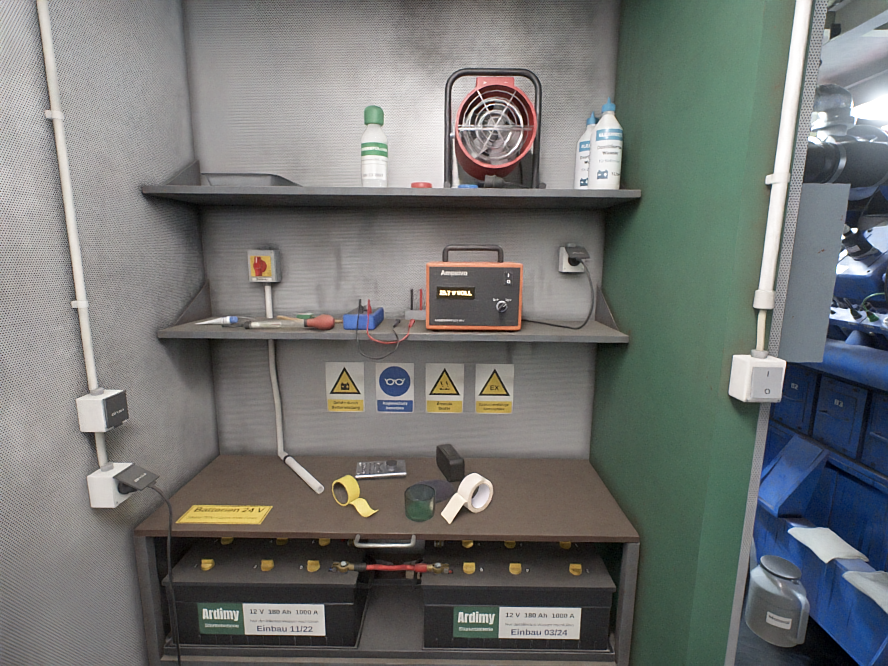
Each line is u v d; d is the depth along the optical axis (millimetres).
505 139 1207
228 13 1278
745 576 854
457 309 1164
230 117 1326
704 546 843
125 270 1062
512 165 1147
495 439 1497
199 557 1226
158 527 1093
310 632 1162
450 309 1165
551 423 1486
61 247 887
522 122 1105
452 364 1452
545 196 1101
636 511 1126
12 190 786
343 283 1409
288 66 1301
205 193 1105
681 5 932
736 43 750
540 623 1153
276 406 1462
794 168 725
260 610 1152
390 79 1305
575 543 1301
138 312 1108
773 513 1874
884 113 2886
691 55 891
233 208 1372
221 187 1102
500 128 1133
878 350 1371
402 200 1205
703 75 848
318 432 1496
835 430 1783
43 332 849
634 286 1153
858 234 1381
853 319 1369
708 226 826
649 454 1057
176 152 1255
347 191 1101
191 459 1344
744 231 742
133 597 1101
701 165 851
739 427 802
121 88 1043
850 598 1547
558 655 1150
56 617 884
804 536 1733
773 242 721
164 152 1202
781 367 734
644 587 1076
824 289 778
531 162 1343
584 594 1138
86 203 946
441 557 1235
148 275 1144
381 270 1402
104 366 1001
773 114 711
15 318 794
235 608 1151
